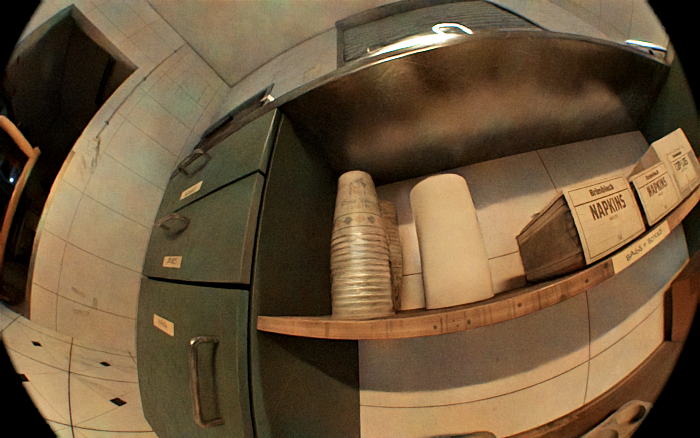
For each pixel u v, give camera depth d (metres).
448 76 0.304
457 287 0.237
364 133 0.444
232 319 0.198
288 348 0.251
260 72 1.893
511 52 0.228
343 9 1.486
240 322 0.198
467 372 0.329
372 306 0.237
